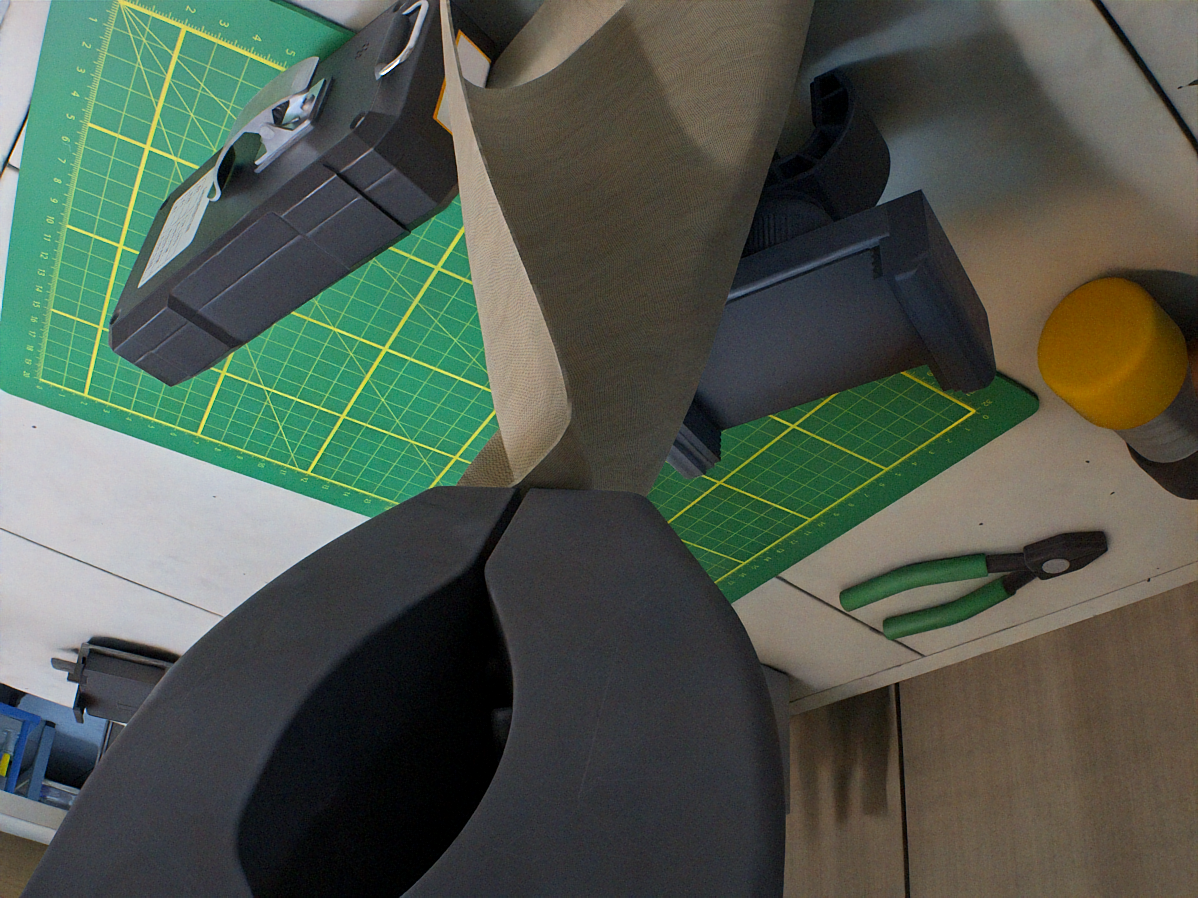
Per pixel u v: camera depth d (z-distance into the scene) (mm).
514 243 150
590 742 92
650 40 200
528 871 81
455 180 234
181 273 259
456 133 175
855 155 266
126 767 89
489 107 214
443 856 82
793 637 588
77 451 447
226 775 88
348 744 106
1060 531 482
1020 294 349
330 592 113
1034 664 643
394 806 117
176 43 265
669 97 193
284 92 238
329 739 102
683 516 475
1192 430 347
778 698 618
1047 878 580
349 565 119
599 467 171
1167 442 350
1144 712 576
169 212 295
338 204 234
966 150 298
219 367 390
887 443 422
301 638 105
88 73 271
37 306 358
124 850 81
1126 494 453
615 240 187
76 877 79
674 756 90
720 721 94
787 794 594
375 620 108
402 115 221
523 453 160
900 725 706
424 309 361
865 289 235
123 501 484
